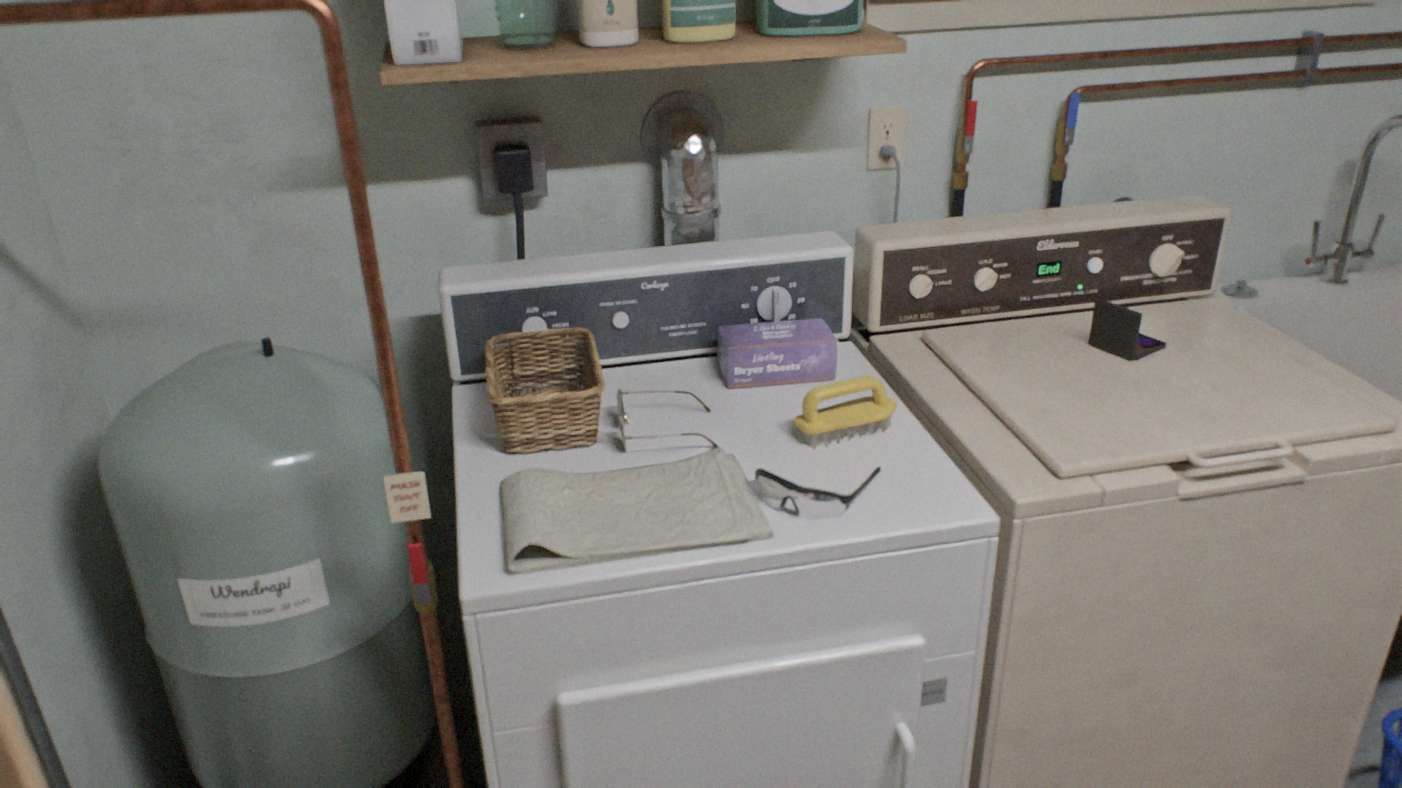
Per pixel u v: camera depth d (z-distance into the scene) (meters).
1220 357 1.767
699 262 1.793
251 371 1.561
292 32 1.728
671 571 1.336
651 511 1.426
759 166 1.989
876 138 2.008
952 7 1.923
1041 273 1.945
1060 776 1.706
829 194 2.042
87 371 1.852
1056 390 1.677
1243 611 1.629
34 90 1.686
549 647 1.347
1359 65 2.125
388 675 1.728
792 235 1.894
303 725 1.660
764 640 1.416
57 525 1.655
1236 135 2.172
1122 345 1.761
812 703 1.450
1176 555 1.549
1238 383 1.684
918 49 1.957
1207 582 1.586
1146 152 2.146
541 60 1.579
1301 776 1.838
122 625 1.874
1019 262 1.927
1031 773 1.688
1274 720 1.757
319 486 1.526
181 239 1.830
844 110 1.977
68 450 1.731
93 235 1.797
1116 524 1.498
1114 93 2.076
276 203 1.837
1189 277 2.018
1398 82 2.198
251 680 1.605
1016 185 2.117
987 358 1.783
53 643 1.591
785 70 1.922
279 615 1.566
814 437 1.565
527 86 1.840
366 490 1.600
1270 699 1.732
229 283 1.879
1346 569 1.637
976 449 1.567
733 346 1.732
